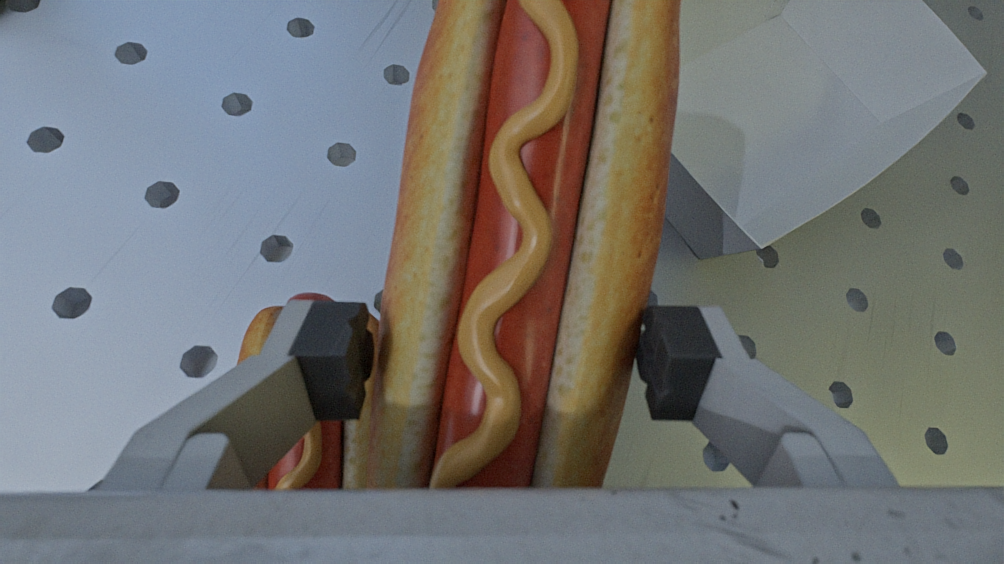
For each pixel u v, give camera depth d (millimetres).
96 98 220
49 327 189
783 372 240
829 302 258
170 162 217
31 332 187
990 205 301
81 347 188
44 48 223
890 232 280
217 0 247
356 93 245
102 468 178
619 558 56
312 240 218
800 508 62
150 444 73
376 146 238
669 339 97
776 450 80
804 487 66
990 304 277
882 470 75
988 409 255
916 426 244
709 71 292
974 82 261
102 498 60
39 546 54
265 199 220
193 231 210
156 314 197
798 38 315
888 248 276
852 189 225
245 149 225
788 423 84
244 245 212
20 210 200
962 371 260
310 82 242
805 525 60
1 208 199
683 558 56
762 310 249
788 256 262
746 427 92
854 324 256
